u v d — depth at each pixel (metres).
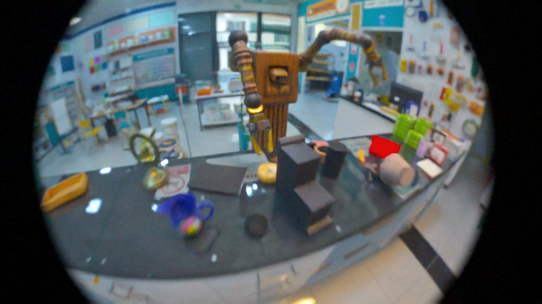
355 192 0.647
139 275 0.311
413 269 0.973
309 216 0.443
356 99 2.150
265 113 1.114
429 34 1.599
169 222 0.497
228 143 3.086
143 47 4.766
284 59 0.952
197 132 3.484
